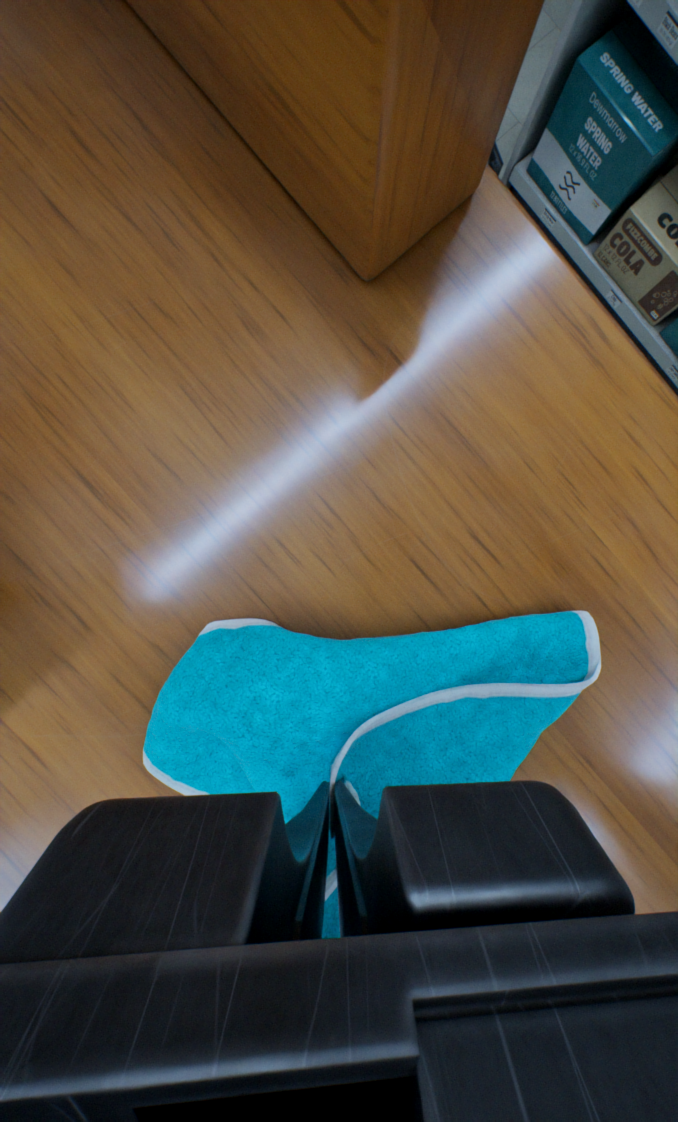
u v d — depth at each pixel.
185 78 0.143
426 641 0.136
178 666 0.133
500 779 0.139
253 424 0.146
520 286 0.151
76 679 0.144
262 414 0.146
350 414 0.148
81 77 0.142
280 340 0.146
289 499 0.147
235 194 0.145
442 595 0.151
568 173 0.871
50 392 0.142
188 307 0.144
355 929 0.054
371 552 0.149
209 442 0.145
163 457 0.145
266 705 0.123
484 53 0.097
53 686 0.143
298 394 0.147
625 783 0.155
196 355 0.145
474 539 0.151
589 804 0.155
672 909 0.157
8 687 0.143
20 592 0.142
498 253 0.150
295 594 0.148
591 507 0.153
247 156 0.145
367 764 0.143
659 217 0.827
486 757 0.141
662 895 0.157
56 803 0.144
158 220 0.144
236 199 0.145
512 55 0.104
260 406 0.146
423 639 0.137
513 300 0.151
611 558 0.154
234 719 0.121
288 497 0.147
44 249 0.142
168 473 0.145
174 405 0.145
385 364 0.149
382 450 0.149
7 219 0.141
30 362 0.142
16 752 0.143
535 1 0.095
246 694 0.123
